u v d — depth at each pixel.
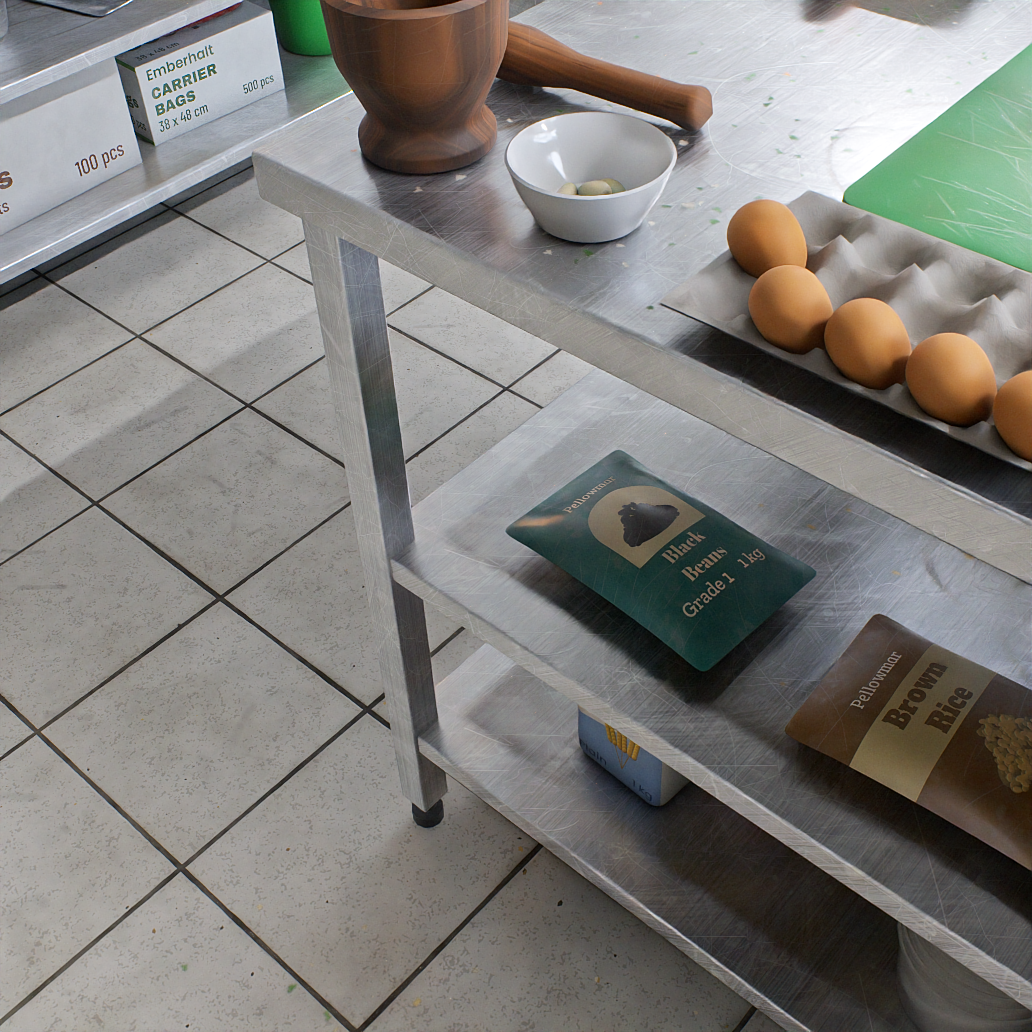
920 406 0.674
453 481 1.278
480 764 1.373
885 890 0.949
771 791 1.010
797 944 1.215
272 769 1.605
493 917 1.452
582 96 0.976
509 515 1.241
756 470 1.274
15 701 1.697
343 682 1.699
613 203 0.791
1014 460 0.644
